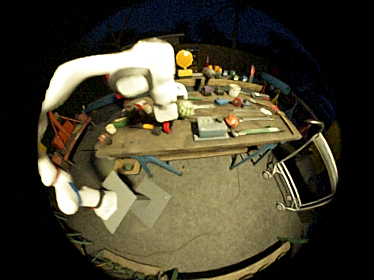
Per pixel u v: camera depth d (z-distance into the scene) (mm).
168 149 414
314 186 511
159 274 309
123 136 479
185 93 264
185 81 823
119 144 441
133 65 121
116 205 394
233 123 455
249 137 447
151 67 143
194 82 839
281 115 572
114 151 412
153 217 788
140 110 617
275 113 626
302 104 982
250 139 438
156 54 121
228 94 787
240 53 3133
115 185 471
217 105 652
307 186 691
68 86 62
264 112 615
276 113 604
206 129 387
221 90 732
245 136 452
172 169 889
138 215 785
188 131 482
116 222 330
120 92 150
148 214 804
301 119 1807
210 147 430
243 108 635
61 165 771
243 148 970
